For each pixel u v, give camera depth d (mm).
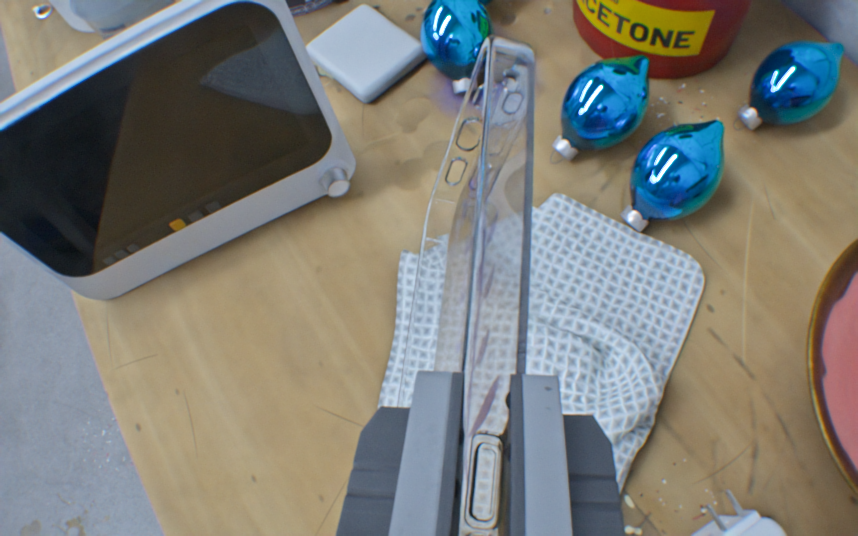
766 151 395
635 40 399
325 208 432
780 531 244
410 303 382
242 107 335
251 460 376
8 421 1413
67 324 1485
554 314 356
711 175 341
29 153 297
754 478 324
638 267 378
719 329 358
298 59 324
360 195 431
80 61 276
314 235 426
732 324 358
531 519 62
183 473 379
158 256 416
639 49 405
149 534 1257
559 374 340
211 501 370
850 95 400
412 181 429
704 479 329
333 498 360
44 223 341
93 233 365
